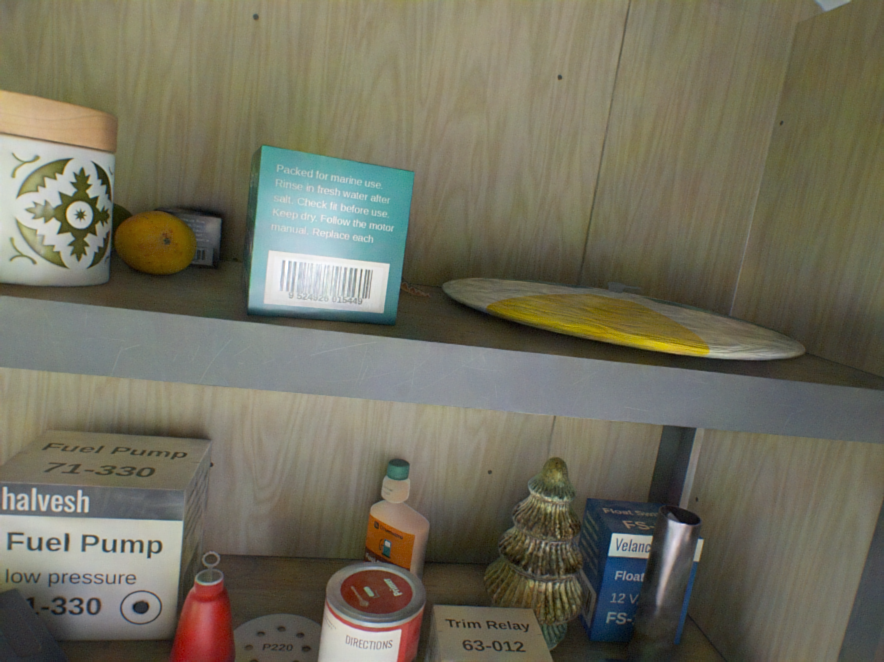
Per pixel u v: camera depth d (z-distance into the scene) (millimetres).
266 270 467
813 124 826
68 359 425
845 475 712
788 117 876
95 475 676
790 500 791
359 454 895
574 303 577
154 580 687
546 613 742
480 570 941
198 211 792
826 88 810
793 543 778
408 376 470
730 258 936
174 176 779
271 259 467
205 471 790
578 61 838
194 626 603
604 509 851
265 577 846
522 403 491
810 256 804
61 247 466
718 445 948
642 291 922
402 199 493
